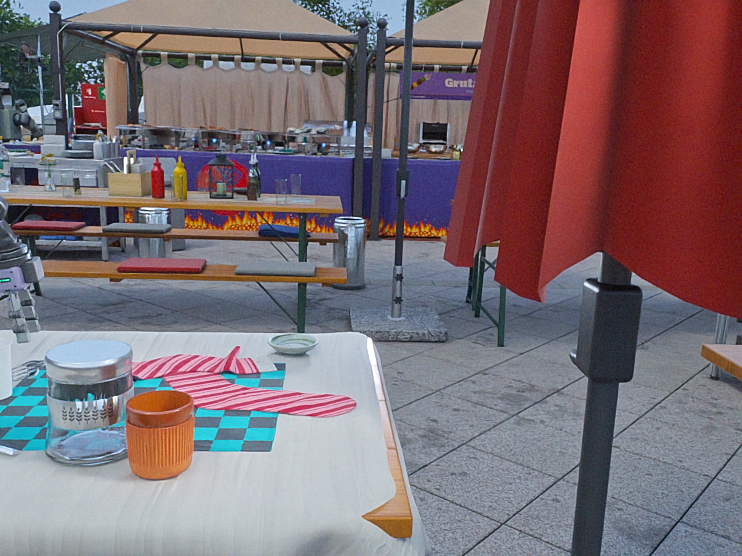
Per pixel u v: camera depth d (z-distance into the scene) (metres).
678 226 0.910
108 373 0.895
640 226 0.928
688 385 3.576
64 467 0.900
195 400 1.119
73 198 3.799
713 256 0.920
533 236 0.966
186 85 10.224
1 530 0.768
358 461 0.930
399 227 4.206
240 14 7.609
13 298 1.159
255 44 9.802
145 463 0.859
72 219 6.501
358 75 7.394
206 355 1.343
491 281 5.872
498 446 2.794
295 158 7.623
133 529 0.777
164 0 7.748
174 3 7.712
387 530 0.817
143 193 4.026
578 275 6.244
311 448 0.972
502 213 1.120
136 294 4.995
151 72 10.059
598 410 1.162
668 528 2.267
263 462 0.929
